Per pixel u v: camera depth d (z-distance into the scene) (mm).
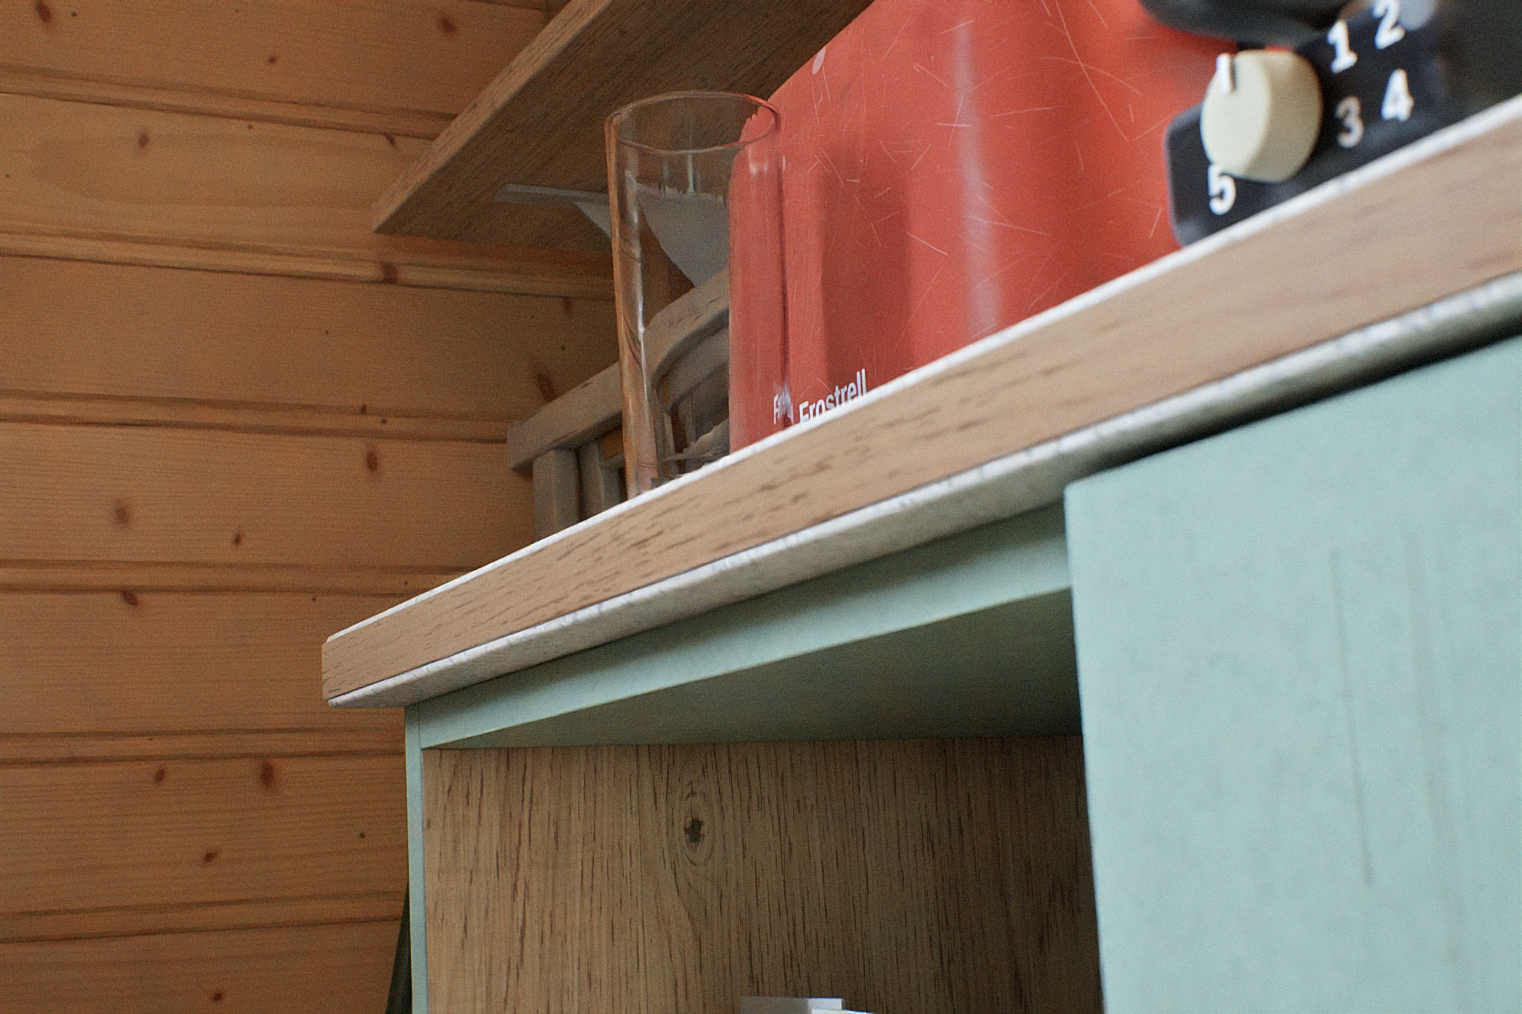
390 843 1464
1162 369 369
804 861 879
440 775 818
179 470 1445
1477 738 315
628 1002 835
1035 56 654
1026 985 915
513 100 1259
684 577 543
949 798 914
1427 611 325
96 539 1414
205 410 1461
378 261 1537
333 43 1548
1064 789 940
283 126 1520
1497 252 302
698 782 864
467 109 1321
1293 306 339
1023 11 659
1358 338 328
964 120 669
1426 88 353
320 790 1450
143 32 1487
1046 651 572
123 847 1387
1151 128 649
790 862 876
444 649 703
